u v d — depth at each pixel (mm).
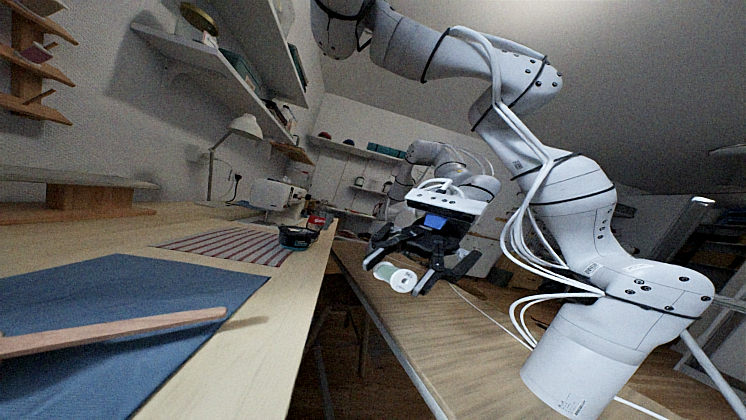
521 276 2570
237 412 116
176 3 514
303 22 1182
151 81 524
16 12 308
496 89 257
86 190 370
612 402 317
